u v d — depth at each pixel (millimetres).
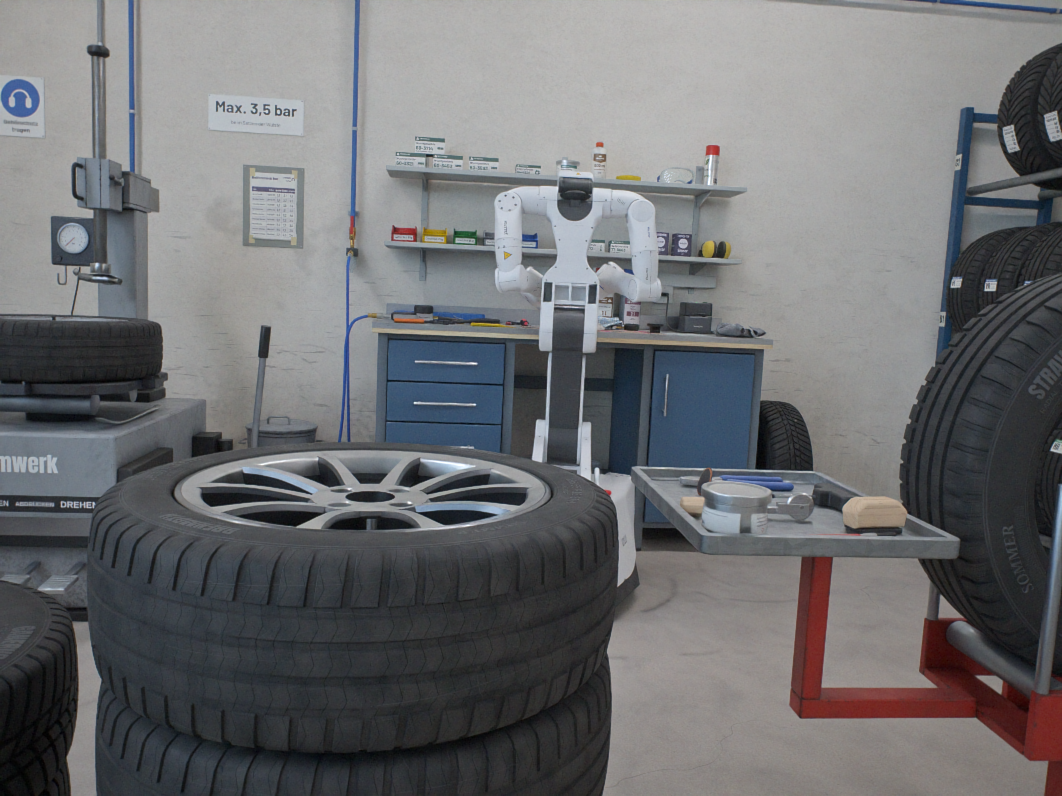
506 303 3912
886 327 4099
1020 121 3464
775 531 1061
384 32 3722
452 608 744
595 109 3847
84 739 1829
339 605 714
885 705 1203
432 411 3273
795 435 3476
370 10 3706
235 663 721
